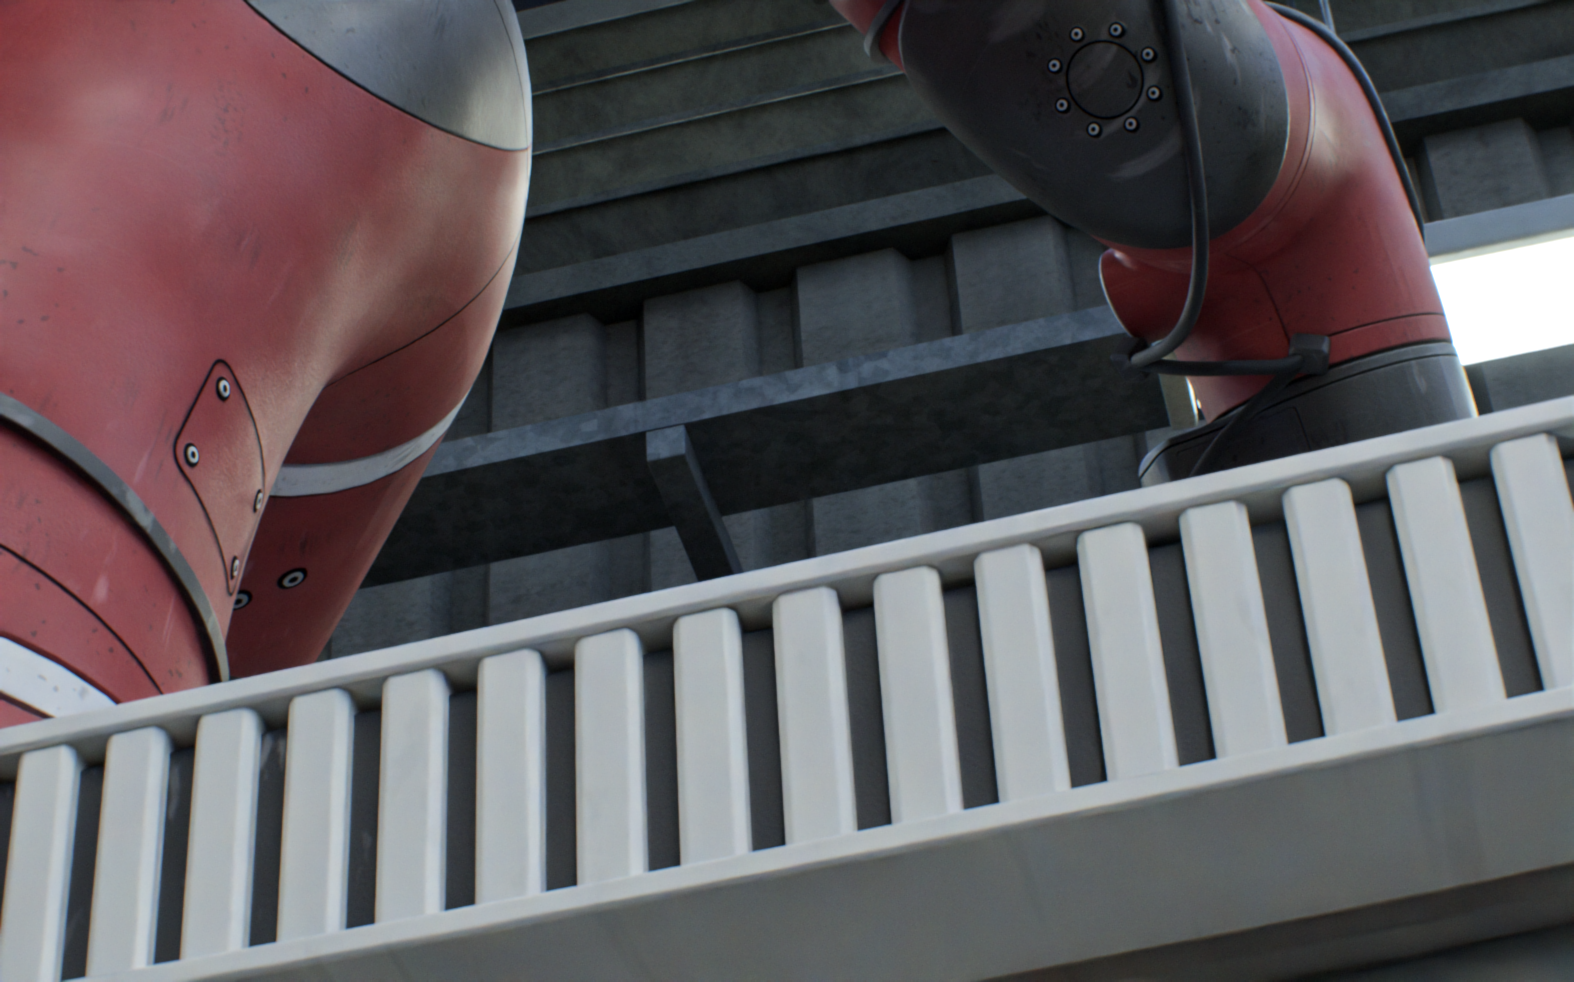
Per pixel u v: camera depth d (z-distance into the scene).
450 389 0.793
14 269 0.606
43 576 0.577
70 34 0.649
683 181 4.006
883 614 0.386
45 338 0.601
